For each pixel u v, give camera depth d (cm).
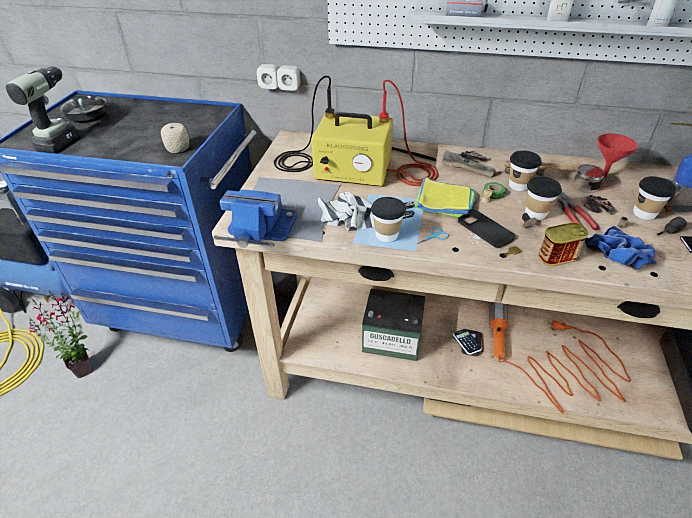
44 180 155.0
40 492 166.1
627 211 136.5
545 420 176.0
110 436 181.4
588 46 135.7
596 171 142.6
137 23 161.7
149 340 215.7
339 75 159.0
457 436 179.8
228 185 171.7
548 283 118.8
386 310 171.4
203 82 171.0
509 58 144.5
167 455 175.6
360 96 162.2
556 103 150.2
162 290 180.3
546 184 129.1
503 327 181.1
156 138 155.8
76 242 167.0
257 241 120.4
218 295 175.7
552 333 184.5
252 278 147.7
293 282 230.5
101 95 182.5
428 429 182.0
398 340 169.6
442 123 162.4
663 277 116.3
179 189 145.3
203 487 166.8
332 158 143.4
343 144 139.5
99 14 162.4
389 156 153.1
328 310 194.9
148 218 156.4
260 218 120.3
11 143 154.7
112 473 170.8
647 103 144.5
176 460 174.2
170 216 148.9
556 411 163.3
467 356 177.0
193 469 171.6
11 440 180.6
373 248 125.7
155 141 154.3
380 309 171.8
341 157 142.5
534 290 128.5
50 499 164.3
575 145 157.7
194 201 148.9
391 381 170.6
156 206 149.0
